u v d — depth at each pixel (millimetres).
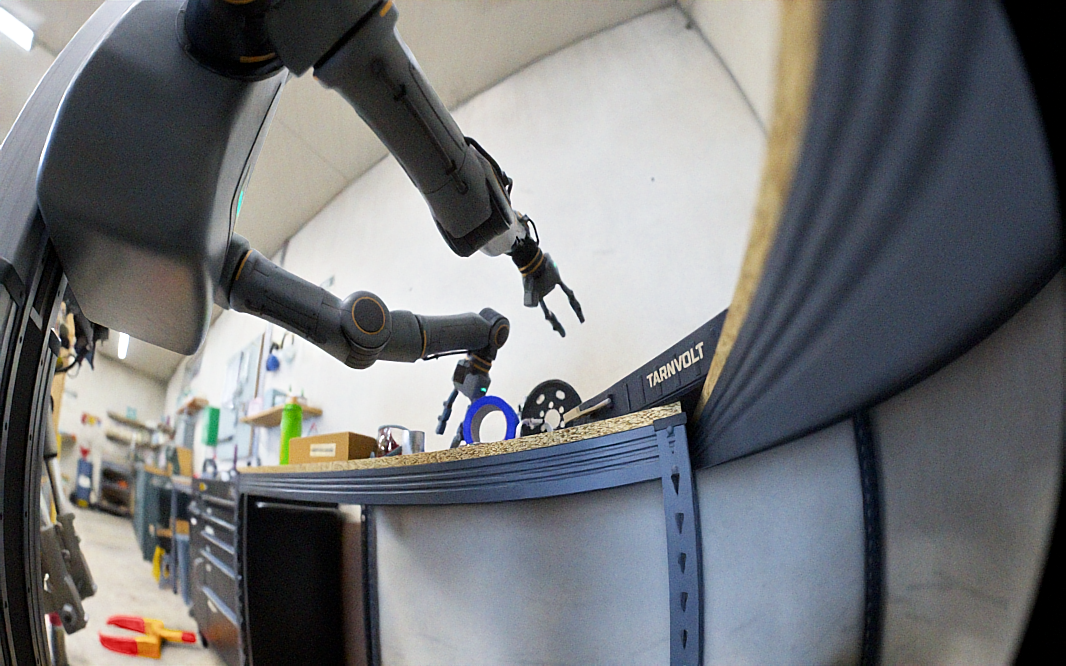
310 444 764
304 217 2387
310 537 1227
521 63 1567
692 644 266
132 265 165
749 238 109
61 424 2842
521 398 1137
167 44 139
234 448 1963
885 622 300
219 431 2501
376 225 1851
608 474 374
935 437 235
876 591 367
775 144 66
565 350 1099
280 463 914
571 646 836
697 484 790
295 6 165
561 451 410
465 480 469
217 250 222
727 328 175
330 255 2059
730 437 201
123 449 4111
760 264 103
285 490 698
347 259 1926
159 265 173
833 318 57
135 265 166
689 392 322
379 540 1294
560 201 1251
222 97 179
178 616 1391
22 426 92
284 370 2042
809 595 519
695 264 933
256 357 2297
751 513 686
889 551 357
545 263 717
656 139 1096
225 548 1002
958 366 170
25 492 85
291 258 2425
